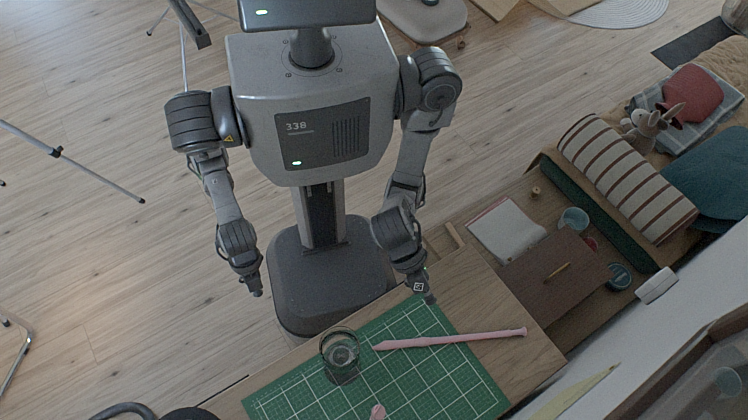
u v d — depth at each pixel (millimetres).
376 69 798
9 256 1924
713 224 1366
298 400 921
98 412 1623
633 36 2759
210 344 1766
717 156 1434
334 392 931
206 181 1065
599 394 476
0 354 1711
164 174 2157
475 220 1548
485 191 2149
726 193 1326
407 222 841
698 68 1674
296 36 748
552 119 2386
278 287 1643
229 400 920
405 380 946
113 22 2714
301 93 768
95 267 1912
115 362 1718
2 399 1626
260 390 929
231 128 811
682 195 1332
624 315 1349
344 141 897
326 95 782
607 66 2608
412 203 1049
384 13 2474
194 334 1784
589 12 2847
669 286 1025
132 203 2074
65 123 2306
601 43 2710
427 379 948
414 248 861
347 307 1586
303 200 1396
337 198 1436
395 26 2465
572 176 1546
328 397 926
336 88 778
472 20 2774
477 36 2699
